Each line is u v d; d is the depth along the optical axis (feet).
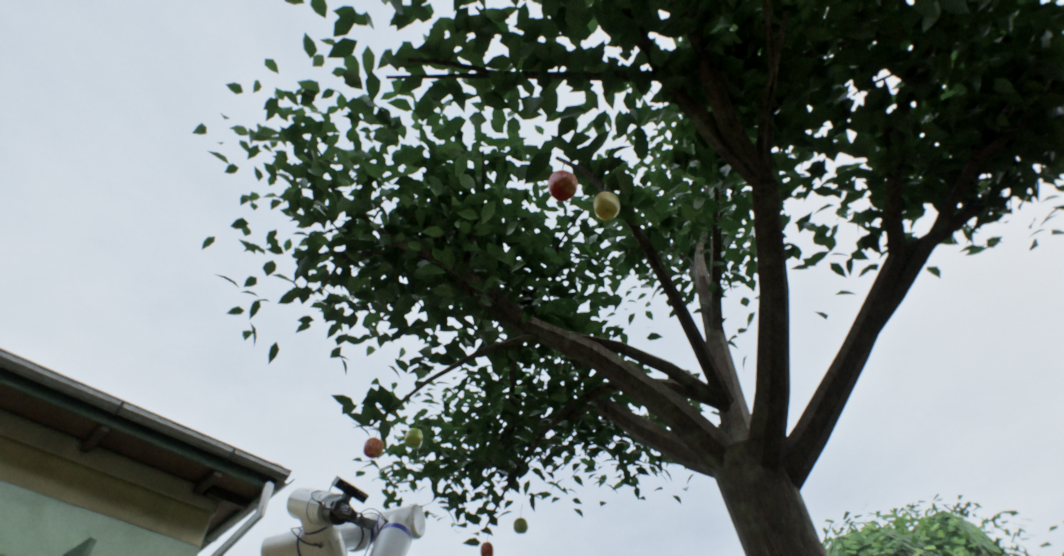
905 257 7.825
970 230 8.477
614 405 10.199
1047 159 8.366
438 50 6.638
